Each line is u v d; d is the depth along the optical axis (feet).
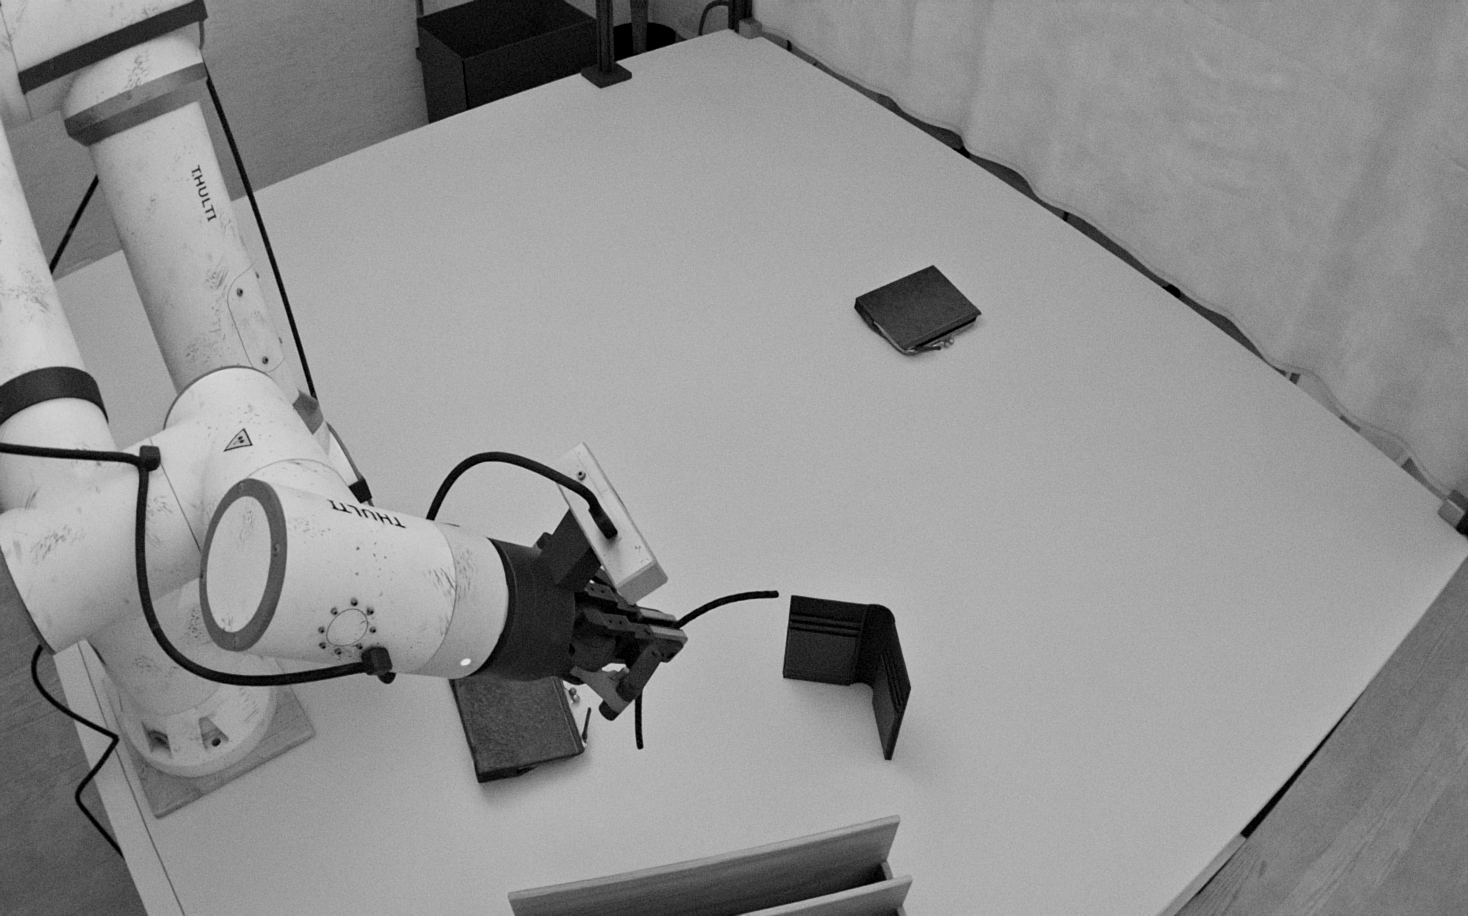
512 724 2.983
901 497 3.707
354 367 4.077
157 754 2.807
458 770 2.968
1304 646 3.301
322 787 2.901
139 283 2.453
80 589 1.656
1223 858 5.130
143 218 2.357
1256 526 3.653
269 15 7.526
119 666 2.564
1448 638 6.996
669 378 4.071
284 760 2.949
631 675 2.100
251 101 7.866
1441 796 6.118
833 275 4.522
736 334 4.249
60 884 5.496
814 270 4.541
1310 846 5.942
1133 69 4.293
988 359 4.199
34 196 7.079
